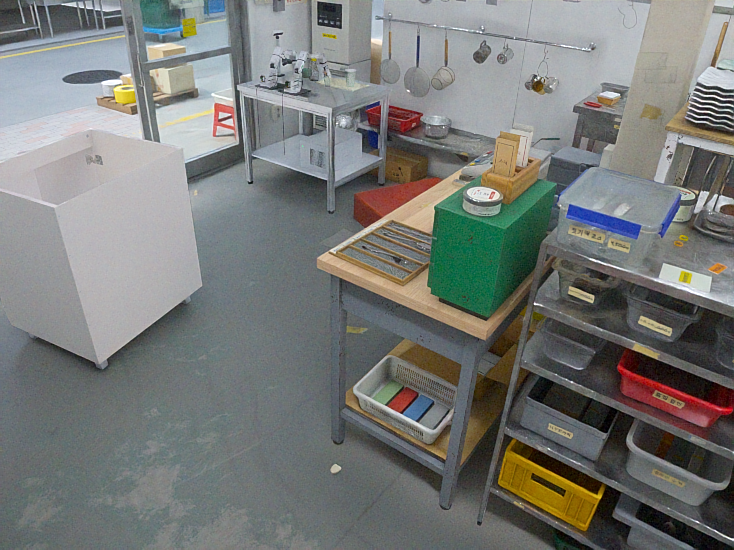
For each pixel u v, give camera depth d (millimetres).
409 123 4215
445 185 2304
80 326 2363
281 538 1892
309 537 1898
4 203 2179
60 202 2860
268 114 4781
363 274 1723
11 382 2460
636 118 1834
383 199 3387
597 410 1660
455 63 4024
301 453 2199
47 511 1934
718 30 3010
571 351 1576
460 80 4058
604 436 1523
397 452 2217
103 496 1998
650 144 1842
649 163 1869
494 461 1772
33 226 2163
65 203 2082
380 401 2141
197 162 4377
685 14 1628
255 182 4354
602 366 1526
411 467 2158
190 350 2689
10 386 2439
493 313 1574
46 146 2570
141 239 2492
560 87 3660
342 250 1814
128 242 2425
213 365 2606
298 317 2934
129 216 2392
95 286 2318
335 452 2208
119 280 2433
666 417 1371
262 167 4610
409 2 4032
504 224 1396
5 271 2433
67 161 2790
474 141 4101
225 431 2278
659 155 1840
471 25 3836
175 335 2779
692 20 1624
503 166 1478
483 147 4005
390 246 1851
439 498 1993
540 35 3594
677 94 1732
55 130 5269
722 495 1487
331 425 2205
